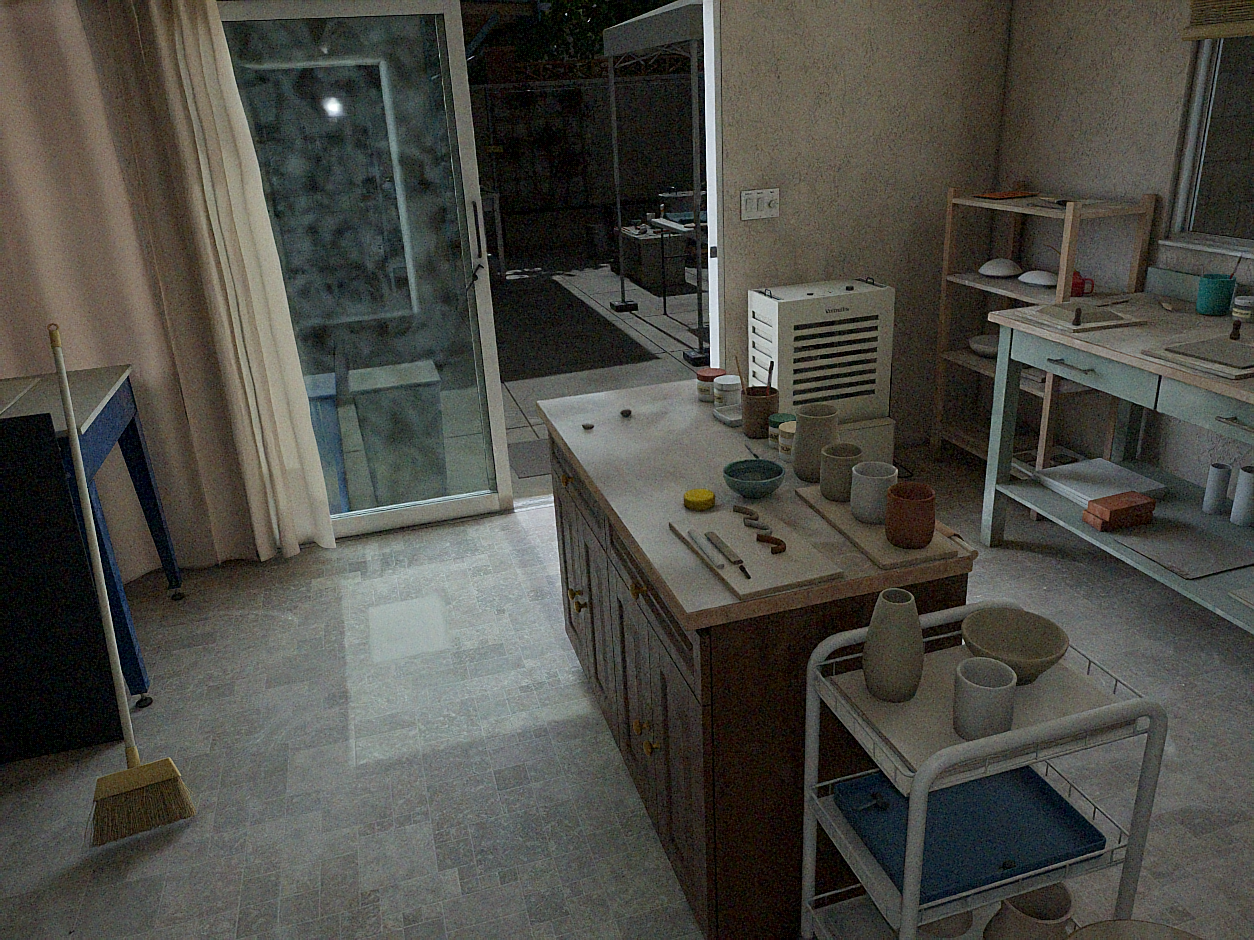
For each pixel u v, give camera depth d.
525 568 3.531
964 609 1.648
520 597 3.327
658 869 2.127
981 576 3.286
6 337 3.189
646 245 8.336
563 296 8.343
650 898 2.051
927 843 1.576
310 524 3.747
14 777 2.554
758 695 1.643
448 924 2.016
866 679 1.525
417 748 2.575
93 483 2.616
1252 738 2.427
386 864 2.186
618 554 2.078
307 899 2.102
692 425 2.396
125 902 2.122
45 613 2.546
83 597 2.563
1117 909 1.551
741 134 3.733
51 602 2.543
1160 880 2.021
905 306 4.215
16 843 2.317
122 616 2.713
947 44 3.849
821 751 1.731
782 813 1.757
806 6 3.633
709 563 1.668
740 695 1.631
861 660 1.683
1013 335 3.171
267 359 3.491
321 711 2.758
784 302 3.662
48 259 3.108
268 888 2.138
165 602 3.437
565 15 13.552
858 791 1.694
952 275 3.958
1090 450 3.829
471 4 7.315
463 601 3.322
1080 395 3.512
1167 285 3.294
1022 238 4.025
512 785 2.415
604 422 2.455
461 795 2.390
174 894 2.136
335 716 2.732
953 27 3.831
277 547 3.740
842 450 1.913
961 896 1.438
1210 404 2.462
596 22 13.116
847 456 1.914
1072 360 2.922
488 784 2.423
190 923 2.057
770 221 3.893
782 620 1.601
